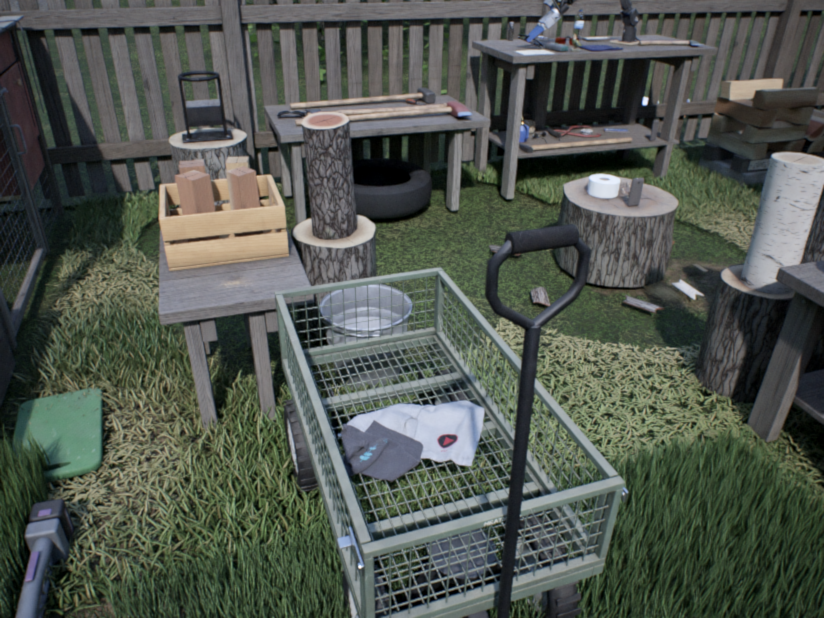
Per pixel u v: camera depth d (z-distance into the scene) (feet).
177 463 6.170
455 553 4.116
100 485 5.912
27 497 5.585
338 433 5.939
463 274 9.869
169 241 6.232
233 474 5.920
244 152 11.006
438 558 4.196
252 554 4.988
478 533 4.375
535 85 13.371
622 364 7.854
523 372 2.902
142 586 4.830
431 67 12.710
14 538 4.872
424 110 11.120
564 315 8.845
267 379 6.458
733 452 6.088
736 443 6.125
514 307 9.019
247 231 6.392
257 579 4.864
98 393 6.942
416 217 11.812
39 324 8.139
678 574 5.111
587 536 3.909
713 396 7.128
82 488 5.847
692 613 4.676
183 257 6.319
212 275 6.282
